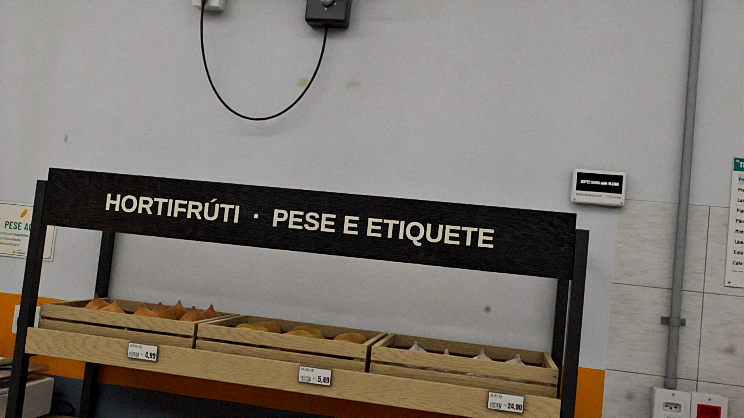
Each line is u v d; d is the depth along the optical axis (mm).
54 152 1877
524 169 1646
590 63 1639
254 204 1431
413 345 1576
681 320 1553
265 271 1742
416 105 1707
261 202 1429
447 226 1355
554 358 1568
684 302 1558
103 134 1855
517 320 1621
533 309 1616
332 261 1713
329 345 1404
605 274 1594
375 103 1726
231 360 1412
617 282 1587
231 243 1433
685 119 1572
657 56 1612
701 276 1556
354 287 1697
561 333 1570
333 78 1751
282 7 1792
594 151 1621
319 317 1707
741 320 1534
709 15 1599
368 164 1716
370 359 1447
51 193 1518
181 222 1457
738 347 1530
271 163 1763
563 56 1652
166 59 1840
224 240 1436
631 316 1576
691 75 1572
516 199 1644
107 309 1535
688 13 1608
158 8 1856
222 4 1806
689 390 1541
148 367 1444
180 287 1779
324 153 1739
